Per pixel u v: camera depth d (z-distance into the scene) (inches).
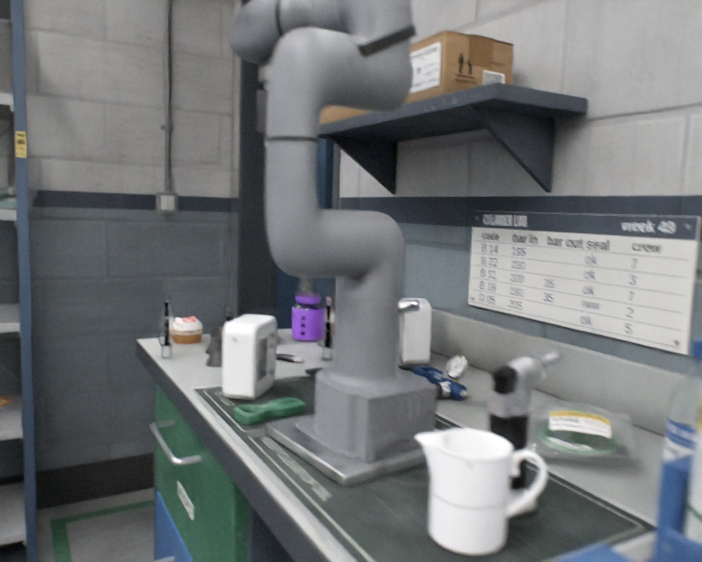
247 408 33.50
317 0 29.57
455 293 49.98
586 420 29.67
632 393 34.39
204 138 97.45
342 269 27.13
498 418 23.49
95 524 87.91
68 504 93.43
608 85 36.65
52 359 90.05
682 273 32.61
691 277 32.18
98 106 89.29
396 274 28.47
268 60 34.09
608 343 37.10
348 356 28.53
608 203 36.87
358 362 28.35
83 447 93.72
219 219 100.15
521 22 42.82
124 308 94.32
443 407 36.38
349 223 26.95
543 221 41.10
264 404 33.96
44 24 84.72
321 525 22.27
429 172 52.73
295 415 34.05
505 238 44.33
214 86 97.30
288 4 29.50
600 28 37.07
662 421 32.83
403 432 27.78
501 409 23.35
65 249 89.22
